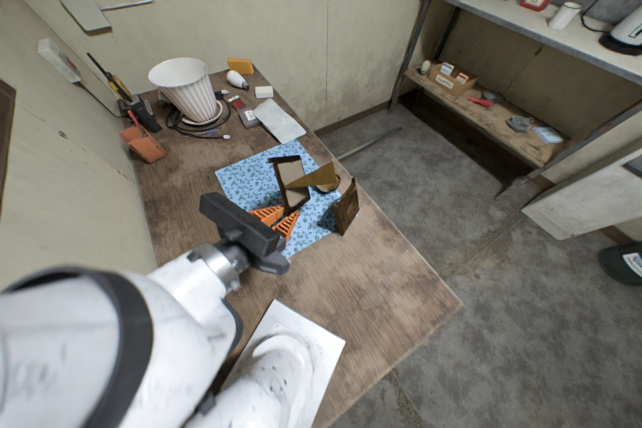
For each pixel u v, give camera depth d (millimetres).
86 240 389
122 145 719
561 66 1224
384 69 1643
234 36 966
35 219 324
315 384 398
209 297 222
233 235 225
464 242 1367
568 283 1250
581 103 1228
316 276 514
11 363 63
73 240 365
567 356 1068
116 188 559
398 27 1413
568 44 906
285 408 200
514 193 1571
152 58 873
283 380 237
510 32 1336
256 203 611
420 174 1644
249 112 793
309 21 1088
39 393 66
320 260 534
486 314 1157
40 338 73
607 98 1140
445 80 1509
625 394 997
